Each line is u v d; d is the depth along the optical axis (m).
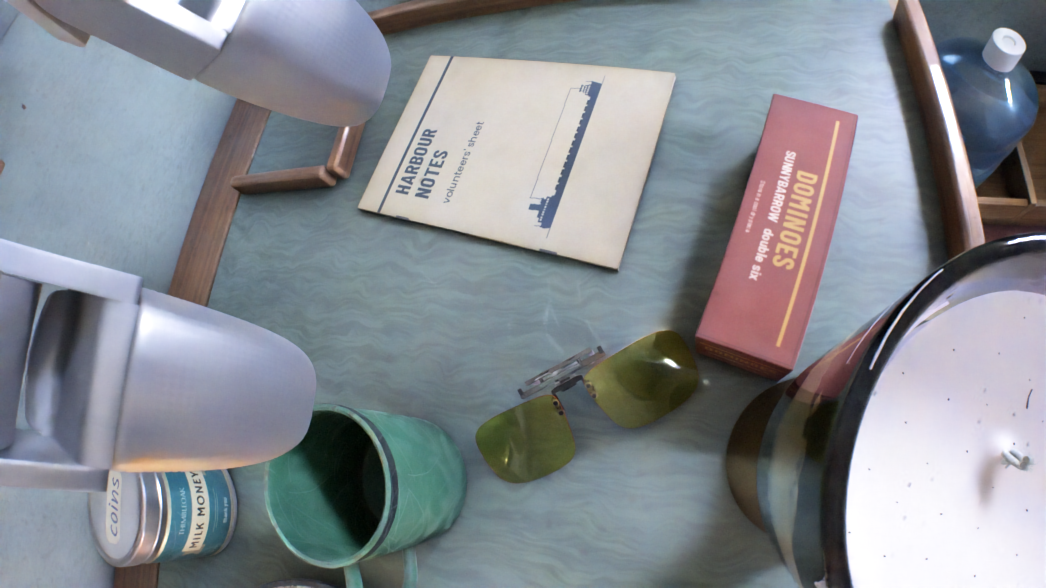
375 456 0.312
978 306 0.072
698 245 0.296
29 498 0.298
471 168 0.362
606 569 0.250
